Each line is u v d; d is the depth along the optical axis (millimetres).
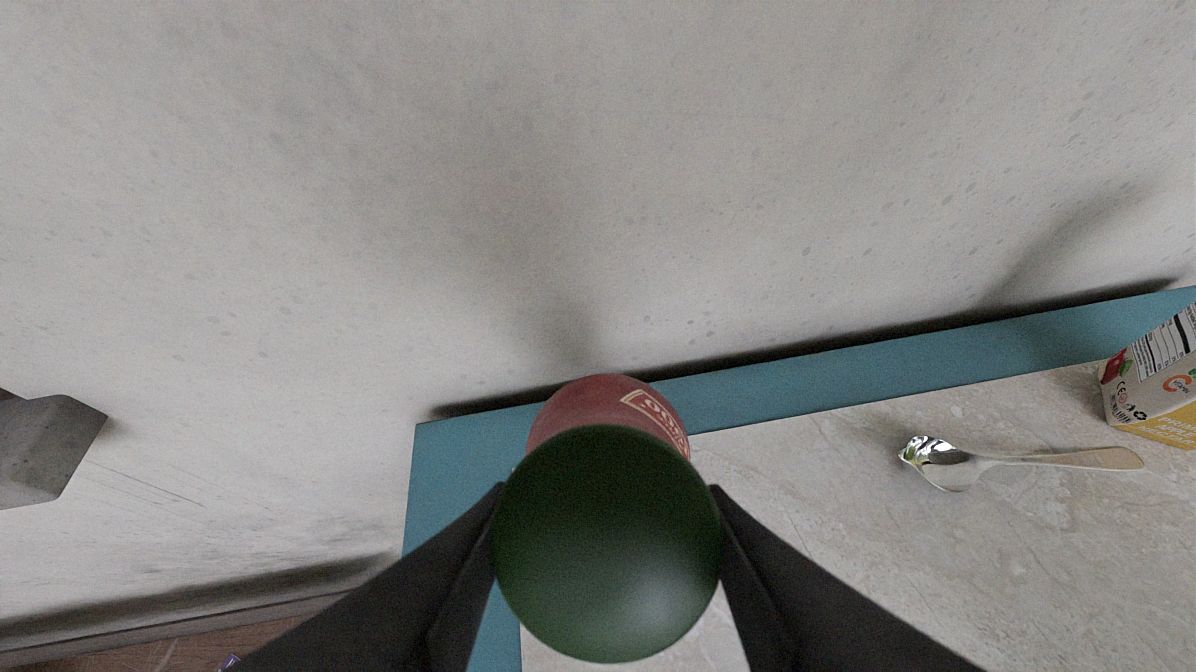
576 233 290
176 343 311
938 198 315
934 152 283
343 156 227
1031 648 262
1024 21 226
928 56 233
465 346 364
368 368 367
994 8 219
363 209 253
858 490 329
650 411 157
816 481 335
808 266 352
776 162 271
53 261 247
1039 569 287
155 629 954
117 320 287
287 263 273
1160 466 320
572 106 225
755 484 338
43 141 200
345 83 201
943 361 394
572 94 221
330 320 317
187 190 228
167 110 198
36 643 930
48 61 178
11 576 609
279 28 182
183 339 309
